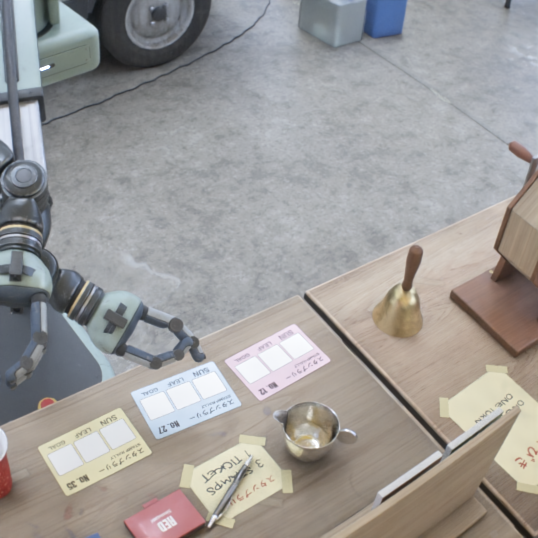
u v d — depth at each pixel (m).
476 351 1.286
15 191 0.892
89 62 1.257
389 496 0.840
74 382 1.720
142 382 1.197
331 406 1.187
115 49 3.105
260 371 1.228
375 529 0.828
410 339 1.298
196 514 1.016
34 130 1.028
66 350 1.787
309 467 1.103
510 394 1.219
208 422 1.151
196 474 1.082
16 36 1.051
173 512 1.015
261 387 1.205
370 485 1.085
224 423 1.152
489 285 1.379
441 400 1.204
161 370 1.217
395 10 3.597
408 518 0.894
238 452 1.114
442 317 1.340
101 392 1.177
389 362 1.258
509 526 1.039
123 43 3.103
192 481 1.073
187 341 1.041
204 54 3.403
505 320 1.316
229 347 1.262
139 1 3.042
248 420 1.158
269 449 1.122
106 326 1.003
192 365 1.229
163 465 1.090
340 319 1.322
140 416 1.150
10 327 1.825
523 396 1.217
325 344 1.279
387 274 1.411
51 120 2.950
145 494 1.052
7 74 1.004
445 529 1.022
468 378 1.242
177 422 1.145
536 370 1.261
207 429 1.141
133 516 1.006
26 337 1.806
